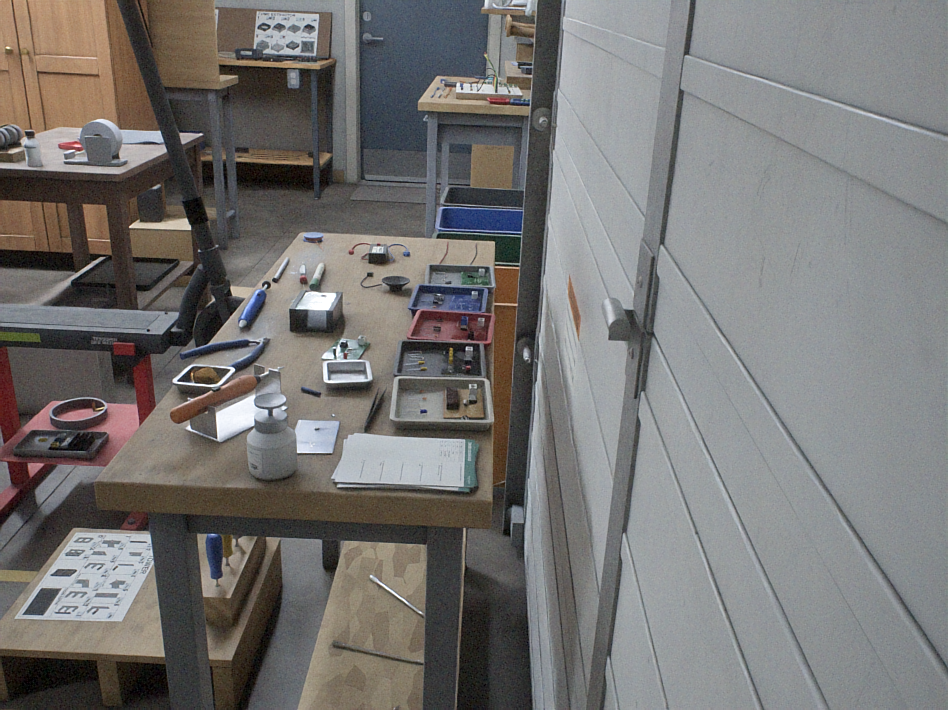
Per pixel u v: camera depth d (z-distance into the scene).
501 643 1.897
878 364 0.295
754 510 0.418
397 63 6.071
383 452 0.980
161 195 4.010
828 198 0.346
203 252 2.078
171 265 3.541
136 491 0.911
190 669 1.041
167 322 2.178
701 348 0.521
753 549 0.423
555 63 1.855
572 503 1.179
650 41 0.758
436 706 1.054
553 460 1.461
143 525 2.233
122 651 1.643
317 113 5.591
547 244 1.888
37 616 1.721
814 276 0.356
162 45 4.179
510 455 2.223
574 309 1.230
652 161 0.701
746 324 0.445
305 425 1.041
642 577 0.679
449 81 4.362
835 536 0.316
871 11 0.315
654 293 0.674
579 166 1.300
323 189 6.086
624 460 0.763
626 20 0.903
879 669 0.284
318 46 5.814
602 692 0.828
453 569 0.977
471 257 1.744
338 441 1.011
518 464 2.232
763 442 0.400
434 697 1.049
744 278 0.452
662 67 0.683
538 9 1.815
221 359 1.217
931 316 0.262
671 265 0.615
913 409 0.270
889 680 0.277
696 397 0.539
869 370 0.302
